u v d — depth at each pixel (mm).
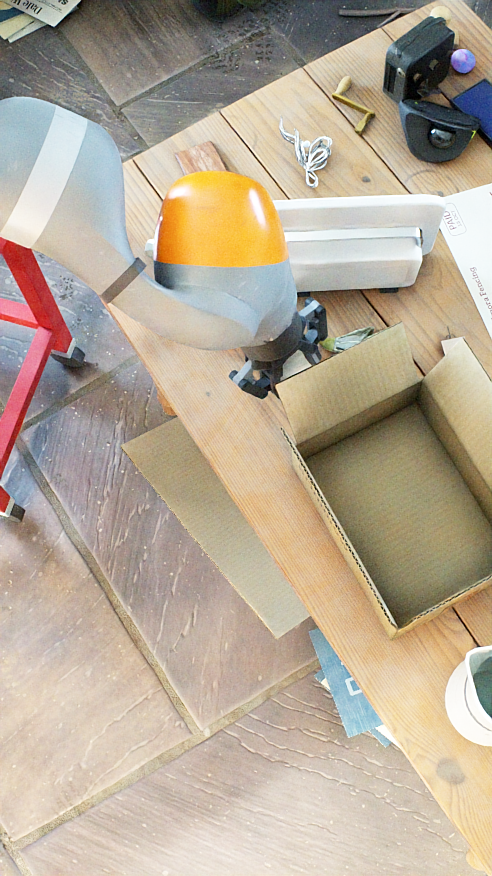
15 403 1970
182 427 1869
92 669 2012
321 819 1903
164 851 1895
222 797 1925
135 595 2056
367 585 1230
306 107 1514
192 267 1012
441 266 1422
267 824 1905
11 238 992
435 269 1421
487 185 1460
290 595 1743
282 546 1309
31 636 2037
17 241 996
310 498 1327
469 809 1196
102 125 2408
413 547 1297
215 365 1389
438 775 1211
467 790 1203
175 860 1888
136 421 2170
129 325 1412
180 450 1840
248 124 1508
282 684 1992
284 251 1050
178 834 1904
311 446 1302
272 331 1131
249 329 1033
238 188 1006
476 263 1420
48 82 2458
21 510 2068
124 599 2054
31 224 965
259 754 1948
